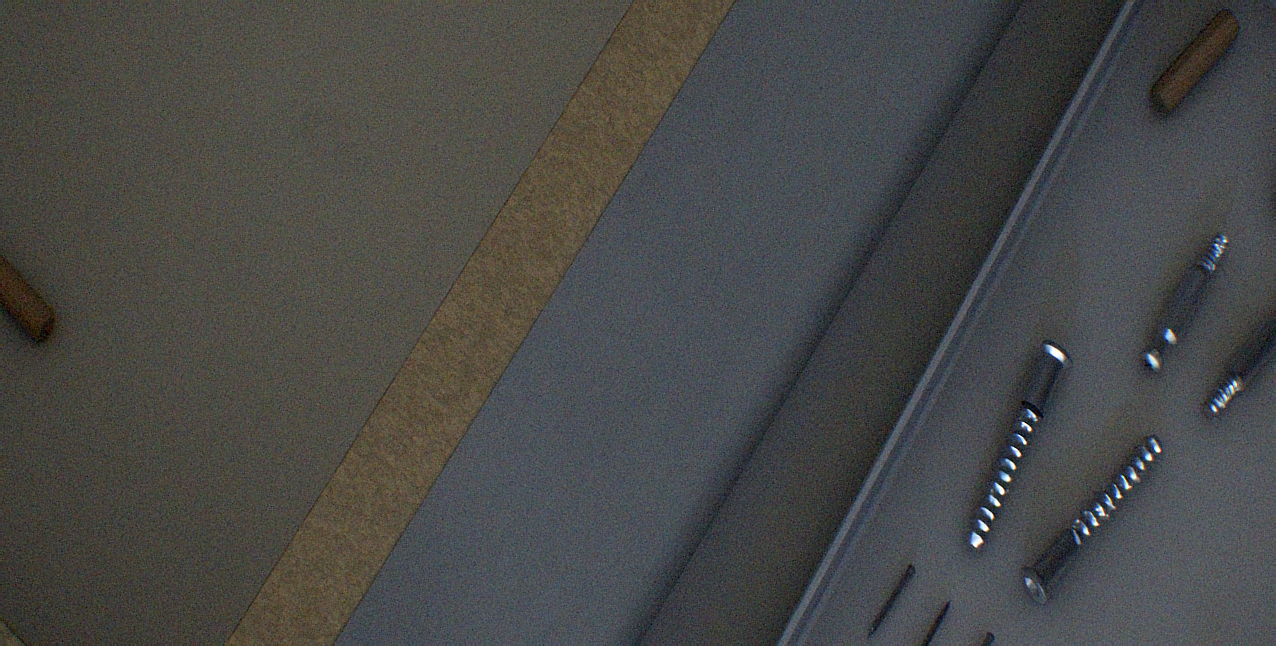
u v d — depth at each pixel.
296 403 0.880
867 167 0.819
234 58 0.908
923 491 0.872
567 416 0.650
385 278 0.890
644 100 0.600
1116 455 0.875
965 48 0.865
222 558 0.867
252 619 0.572
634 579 0.807
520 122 0.903
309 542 0.576
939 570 0.866
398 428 0.582
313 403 0.880
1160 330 0.879
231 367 0.882
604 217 0.597
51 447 0.876
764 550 0.869
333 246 0.892
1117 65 0.907
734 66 0.632
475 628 0.670
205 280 0.889
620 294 0.639
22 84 0.905
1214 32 0.900
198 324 0.886
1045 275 0.889
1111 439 0.876
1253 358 0.875
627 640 0.842
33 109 0.903
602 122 0.599
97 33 0.909
